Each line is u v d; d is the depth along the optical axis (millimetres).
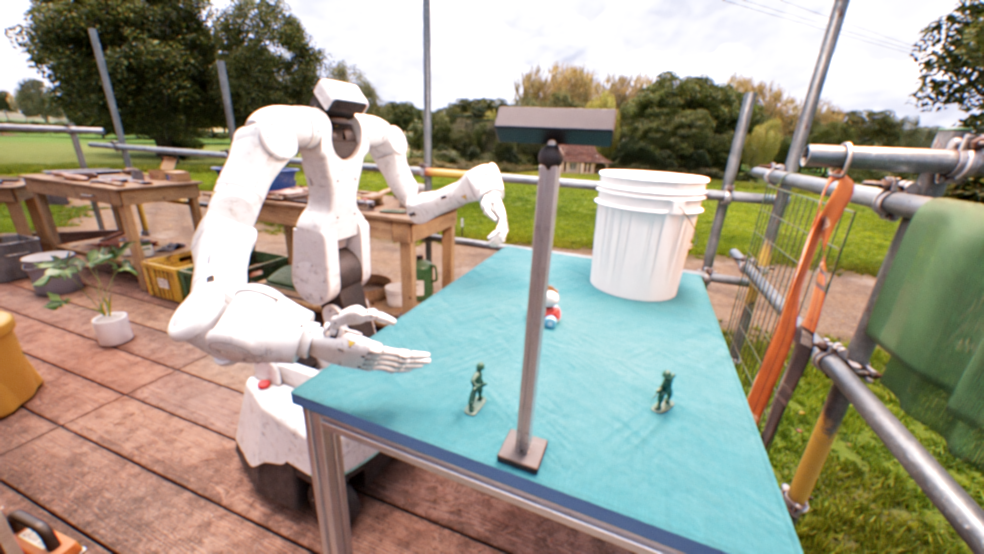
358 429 642
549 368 773
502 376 739
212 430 1654
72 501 1311
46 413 1696
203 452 1532
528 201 24984
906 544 3887
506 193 28800
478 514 1332
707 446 589
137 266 2904
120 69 33484
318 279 1156
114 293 2911
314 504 1260
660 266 1093
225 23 37141
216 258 673
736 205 29058
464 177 1251
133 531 1223
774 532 461
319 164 1052
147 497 1337
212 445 1567
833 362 990
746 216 23740
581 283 1251
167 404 1784
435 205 1355
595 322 982
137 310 2665
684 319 1023
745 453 579
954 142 794
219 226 746
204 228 736
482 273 1301
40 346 2191
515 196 26783
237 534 1229
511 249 1604
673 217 1039
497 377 736
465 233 15417
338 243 1227
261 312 539
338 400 652
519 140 420
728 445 593
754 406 1051
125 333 2252
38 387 1857
